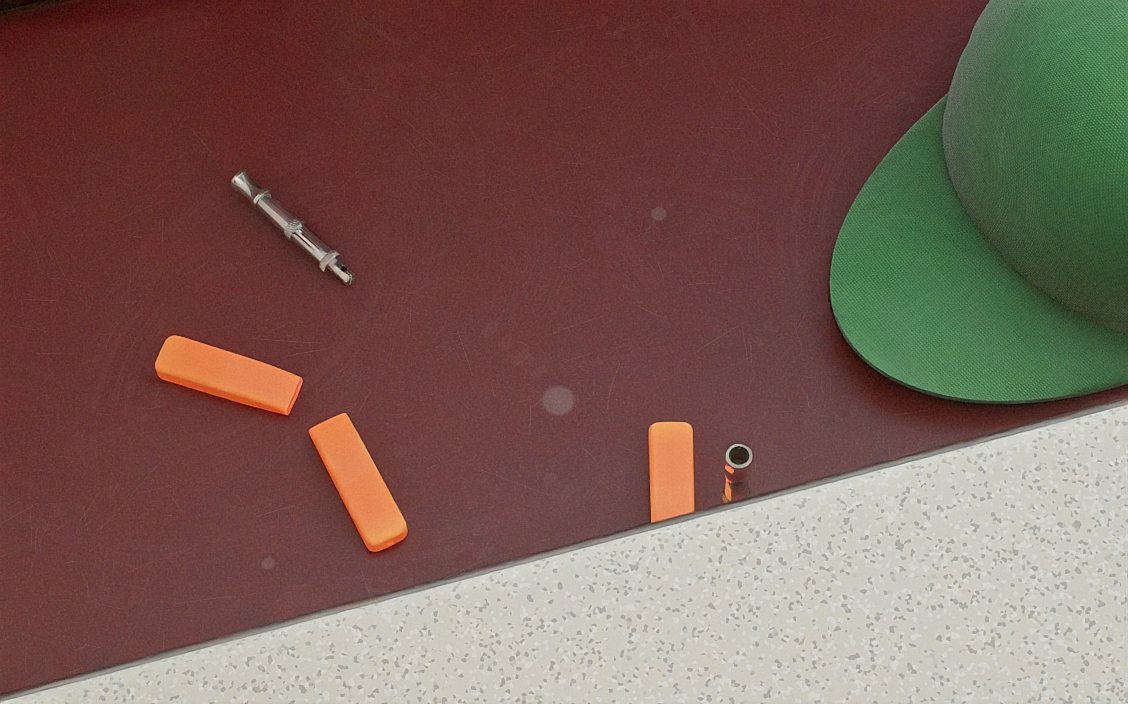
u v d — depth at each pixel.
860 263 1.151
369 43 1.230
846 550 0.802
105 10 1.245
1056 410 1.141
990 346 1.132
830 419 1.142
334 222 1.190
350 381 1.156
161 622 1.110
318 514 1.129
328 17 1.237
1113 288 1.112
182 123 1.214
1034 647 0.787
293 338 1.165
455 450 1.140
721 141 1.202
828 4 1.232
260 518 1.129
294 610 1.111
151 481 1.138
